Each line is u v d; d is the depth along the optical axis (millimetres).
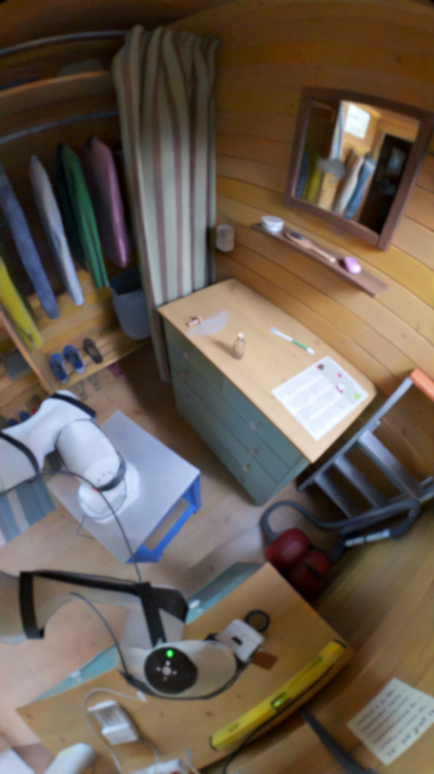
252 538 1358
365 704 283
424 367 688
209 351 928
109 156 683
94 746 256
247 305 1087
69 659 874
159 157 659
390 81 255
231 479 1547
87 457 469
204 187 911
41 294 920
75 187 742
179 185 764
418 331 651
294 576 1079
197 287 1339
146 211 845
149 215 859
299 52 320
